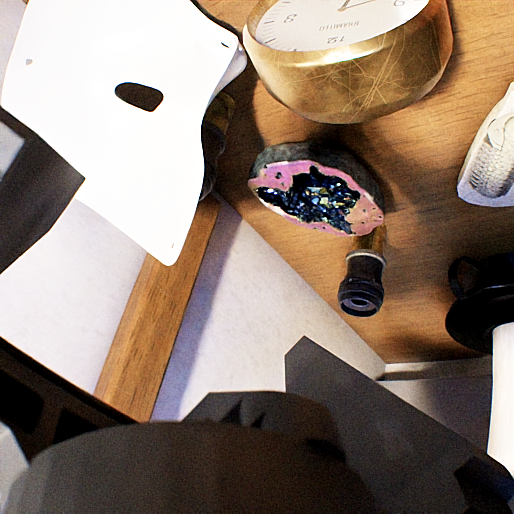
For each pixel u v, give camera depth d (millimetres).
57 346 296
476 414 514
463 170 320
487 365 567
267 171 341
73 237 317
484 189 309
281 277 494
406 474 107
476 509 89
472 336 465
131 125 303
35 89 281
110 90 293
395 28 170
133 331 321
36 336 286
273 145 344
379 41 171
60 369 295
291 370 162
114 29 284
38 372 71
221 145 327
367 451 120
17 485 54
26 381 67
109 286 335
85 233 325
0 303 270
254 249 466
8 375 64
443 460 102
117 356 313
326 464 57
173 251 277
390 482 110
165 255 280
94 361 316
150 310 334
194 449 51
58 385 73
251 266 459
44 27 268
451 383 555
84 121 299
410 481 106
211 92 267
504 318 395
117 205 307
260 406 68
